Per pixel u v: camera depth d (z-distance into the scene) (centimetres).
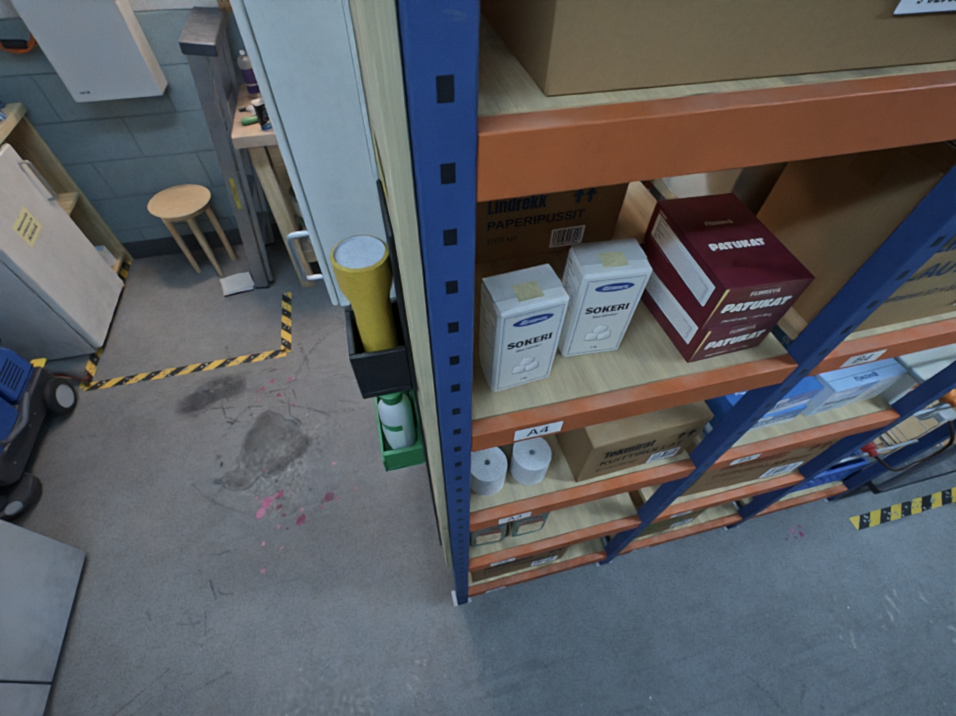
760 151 33.8
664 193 97.1
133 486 184.6
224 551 169.7
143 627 154.1
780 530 177.7
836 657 151.9
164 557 168.0
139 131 220.6
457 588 135.2
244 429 201.5
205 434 199.7
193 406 208.5
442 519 84.7
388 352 53.6
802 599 162.6
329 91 46.7
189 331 236.6
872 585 165.9
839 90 32.2
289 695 143.3
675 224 63.5
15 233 183.1
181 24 193.6
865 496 186.8
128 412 206.0
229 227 271.0
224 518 177.2
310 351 229.6
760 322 63.3
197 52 166.1
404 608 158.9
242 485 185.6
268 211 269.4
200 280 260.7
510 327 52.4
